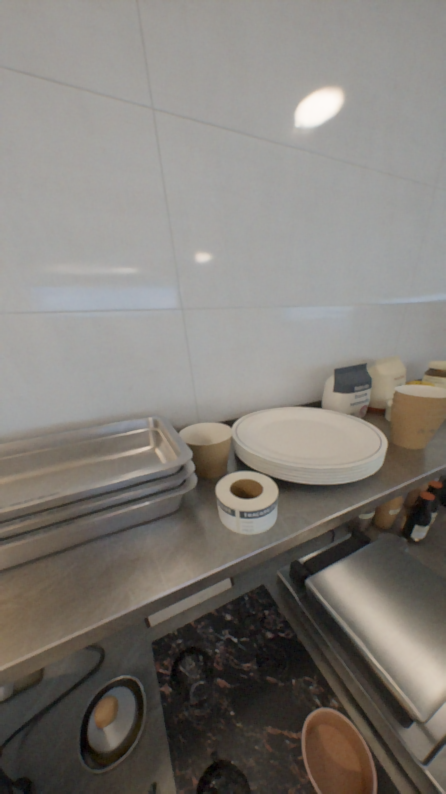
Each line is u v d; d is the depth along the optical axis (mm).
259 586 651
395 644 395
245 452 379
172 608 593
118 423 381
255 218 404
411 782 368
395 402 429
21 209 293
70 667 514
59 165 292
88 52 268
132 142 310
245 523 268
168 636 555
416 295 639
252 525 269
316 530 290
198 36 297
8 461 332
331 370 618
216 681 481
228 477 314
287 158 389
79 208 313
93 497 249
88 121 288
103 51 272
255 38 319
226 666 501
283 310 494
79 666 514
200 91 317
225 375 497
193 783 375
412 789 362
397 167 474
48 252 317
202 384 483
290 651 519
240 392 529
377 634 408
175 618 590
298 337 535
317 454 375
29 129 272
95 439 372
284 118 367
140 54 284
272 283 461
